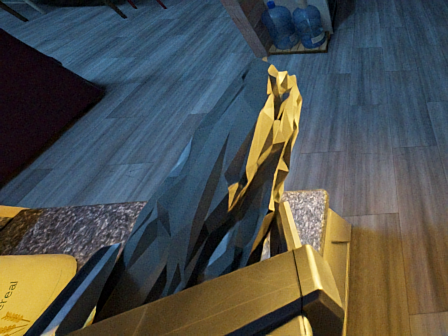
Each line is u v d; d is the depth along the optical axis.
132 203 0.383
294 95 0.198
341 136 1.304
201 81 1.640
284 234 0.118
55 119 1.276
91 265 0.091
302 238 0.345
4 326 0.249
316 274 0.087
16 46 1.124
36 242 0.343
